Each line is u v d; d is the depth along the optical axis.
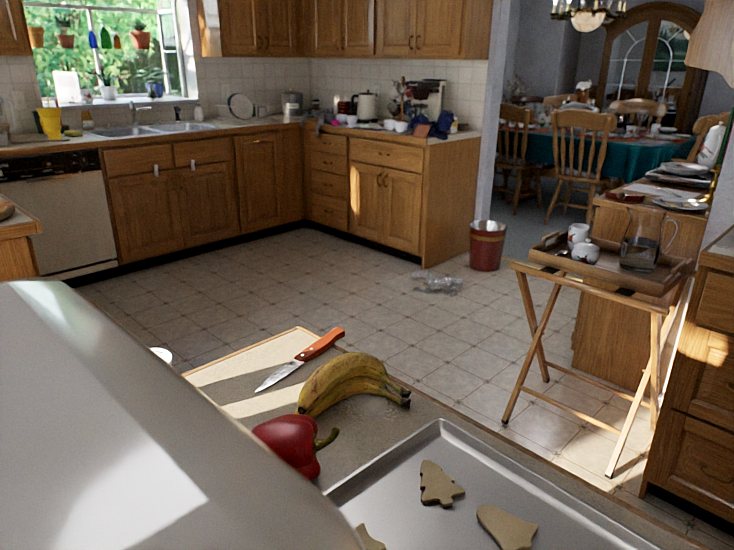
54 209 3.095
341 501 0.611
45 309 0.440
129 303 3.182
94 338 0.405
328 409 0.775
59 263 3.196
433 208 3.587
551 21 6.693
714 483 1.574
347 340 2.791
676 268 1.698
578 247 1.840
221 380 0.842
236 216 4.021
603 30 6.787
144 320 2.981
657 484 1.724
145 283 3.462
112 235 3.375
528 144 4.828
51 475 0.264
